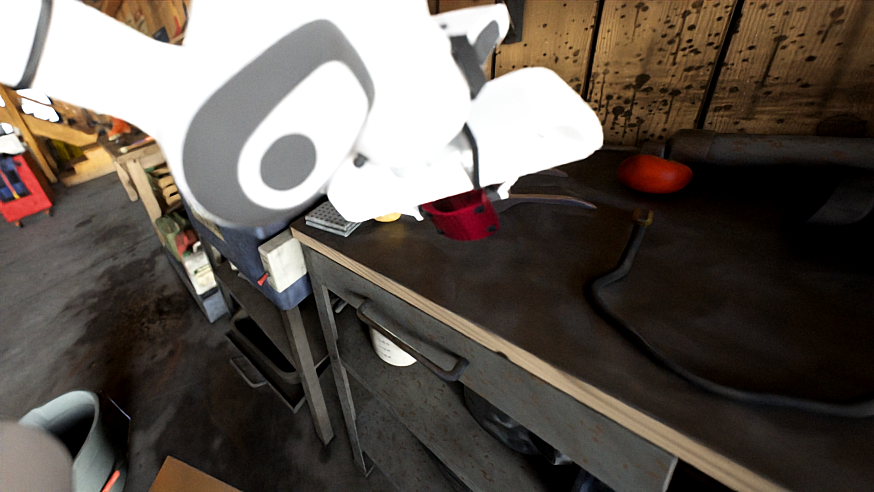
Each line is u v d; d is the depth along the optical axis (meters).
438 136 0.187
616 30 0.561
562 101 0.189
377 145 0.195
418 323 0.421
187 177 0.131
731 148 0.438
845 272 0.310
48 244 3.111
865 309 0.280
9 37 0.162
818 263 0.323
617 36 0.563
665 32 0.523
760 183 0.437
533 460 0.504
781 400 0.233
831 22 0.426
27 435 0.126
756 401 0.236
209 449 1.060
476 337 0.350
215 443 1.071
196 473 0.395
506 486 0.485
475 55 0.177
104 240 2.859
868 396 0.226
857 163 0.376
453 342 0.382
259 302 1.173
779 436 0.222
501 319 0.336
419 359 0.390
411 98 0.166
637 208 0.424
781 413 0.232
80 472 0.877
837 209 0.319
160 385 1.325
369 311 0.510
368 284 0.480
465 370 0.386
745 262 0.339
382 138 0.187
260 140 0.120
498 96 0.215
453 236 0.300
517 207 0.503
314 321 1.031
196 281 1.538
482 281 0.386
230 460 1.016
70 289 2.218
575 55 0.613
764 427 0.227
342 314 1.030
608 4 0.557
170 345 1.509
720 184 0.451
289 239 0.644
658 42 0.532
